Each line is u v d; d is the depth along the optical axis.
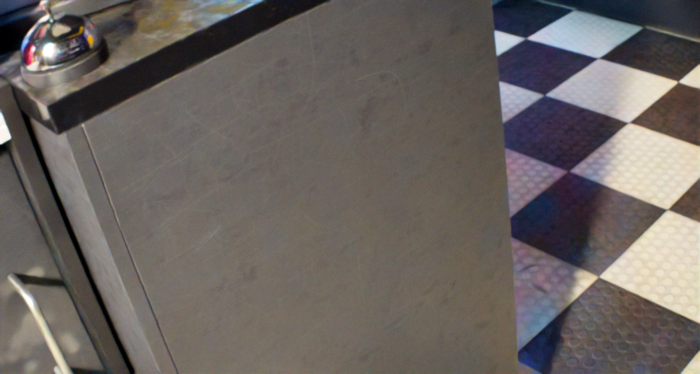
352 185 0.911
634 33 2.736
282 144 0.827
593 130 2.266
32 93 0.675
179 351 0.824
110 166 0.706
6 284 0.791
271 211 0.846
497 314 1.198
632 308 1.671
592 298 1.720
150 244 0.760
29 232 0.792
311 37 0.807
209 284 0.823
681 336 1.575
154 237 0.761
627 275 1.757
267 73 0.786
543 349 1.627
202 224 0.793
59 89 0.670
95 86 0.672
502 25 2.948
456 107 0.985
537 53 2.717
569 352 1.606
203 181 0.778
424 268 1.044
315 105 0.839
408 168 0.963
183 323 0.816
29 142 0.739
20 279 0.800
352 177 0.907
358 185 0.917
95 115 0.681
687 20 2.618
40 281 0.817
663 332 1.595
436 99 0.957
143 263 0.762
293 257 0.887
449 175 1.018
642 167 2.080
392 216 0.972
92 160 0.693
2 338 0.805
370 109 0.892
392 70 0.895
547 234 1.927
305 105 0.830
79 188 0.708
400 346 1.065
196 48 0.726
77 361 0.877
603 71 2.542
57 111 0.656
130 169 0.721
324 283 0.932
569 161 2.161
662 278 1.726
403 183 0.966
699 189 1.958
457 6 0.931
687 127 2.198
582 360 1.581
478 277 1.132
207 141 0.766
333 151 0.876
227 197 0.803
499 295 1.184
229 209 0.809
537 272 1.823
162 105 0.722
